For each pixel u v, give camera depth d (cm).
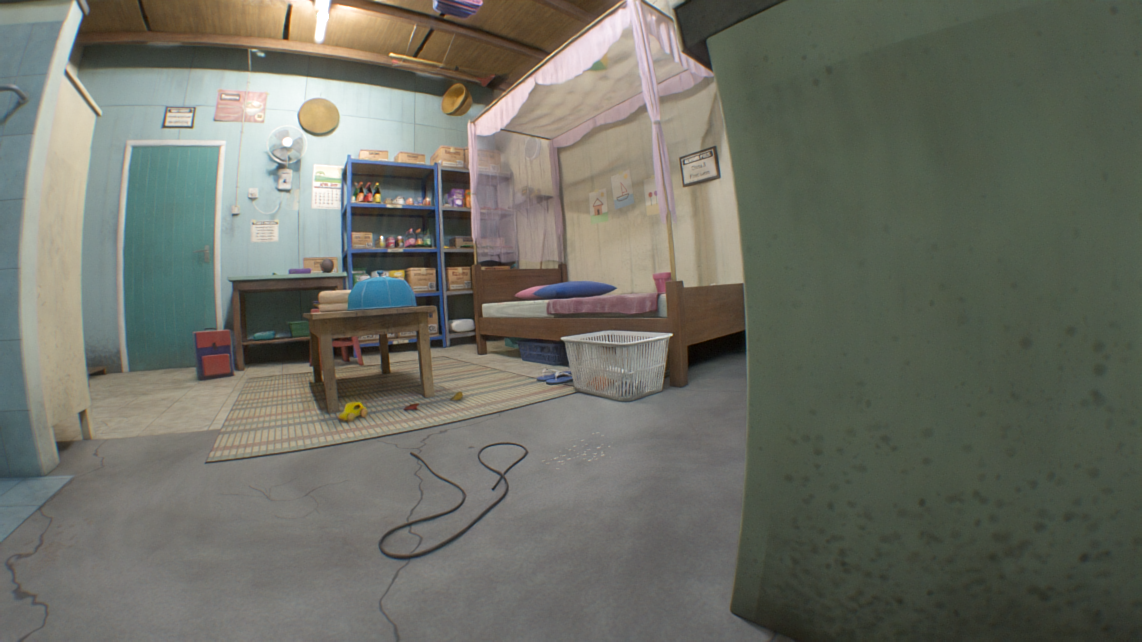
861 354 29.5
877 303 28.3
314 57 345.0
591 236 341.2
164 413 135.0
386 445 114.2
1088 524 10.3
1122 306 10.3
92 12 155.7
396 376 233.8
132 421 118.0
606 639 38.4
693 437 104.3
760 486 37.7
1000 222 18.8
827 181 31.5
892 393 26.9
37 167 62.2
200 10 208.2
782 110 34.3
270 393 186.0
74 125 81.2
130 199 245.5
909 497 24.5
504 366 253.8
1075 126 12.2
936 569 20.8
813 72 30.9
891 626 22.8
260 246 317.6
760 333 38.3
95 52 209.6
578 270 357.4
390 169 374.2
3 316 53.5
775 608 34.1
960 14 18.0
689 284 262.5
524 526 67.9
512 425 131.5
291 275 285.9
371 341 339.1
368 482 87.5
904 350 26.2
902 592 23.0
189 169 278.0
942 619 18.8
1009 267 18.4
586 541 61.4
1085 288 13.0
